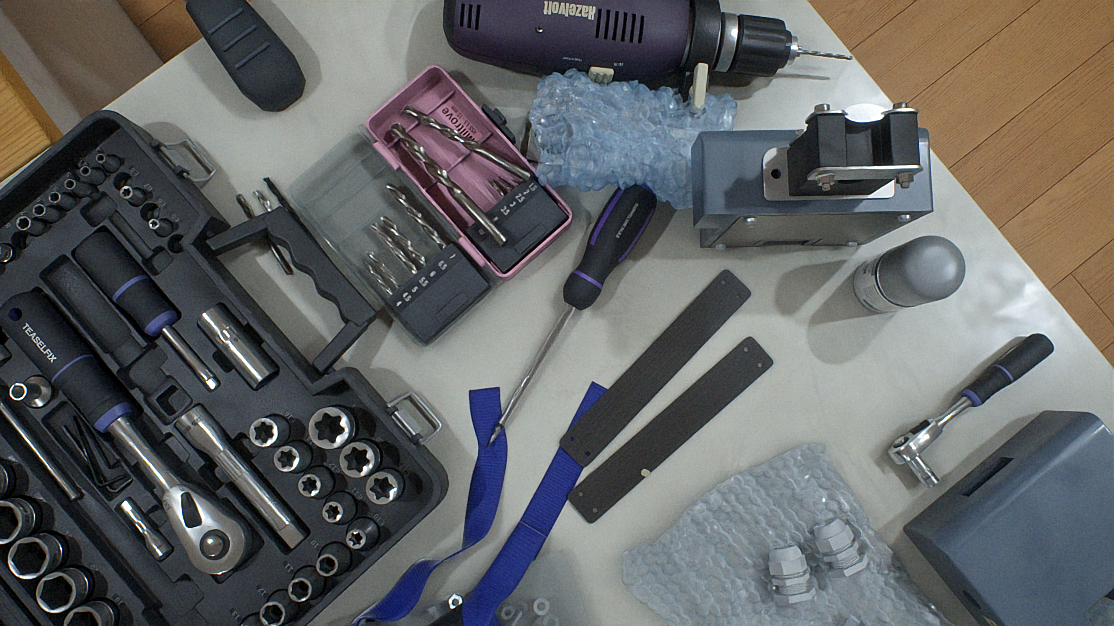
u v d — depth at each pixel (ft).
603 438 2.072
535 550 2.015
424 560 2.040
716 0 2.017
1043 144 5.245
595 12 1.937
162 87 2.166
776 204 1.721
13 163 2.164
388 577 2.049
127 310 2.016
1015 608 1.858
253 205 2.137
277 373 2.018
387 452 2.000
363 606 2.043
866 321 2.110
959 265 1.806
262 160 2.148
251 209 2.130
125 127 2.005
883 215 1.758
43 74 2.772
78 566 2.026
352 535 1.921
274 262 2.123
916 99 5.273
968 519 1.892
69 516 1.986
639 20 1.946
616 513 2.064
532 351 2.102
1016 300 2.115
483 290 2.054
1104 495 1.882
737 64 2.045
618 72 2.024
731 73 2.171
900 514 2.064
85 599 2.018
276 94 2.094
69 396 1.968
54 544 1.938
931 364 2.099
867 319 2.110
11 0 3.053
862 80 2.169
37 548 1.971
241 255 2.125
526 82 2.168
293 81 2.098
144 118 2.158
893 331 2.107
